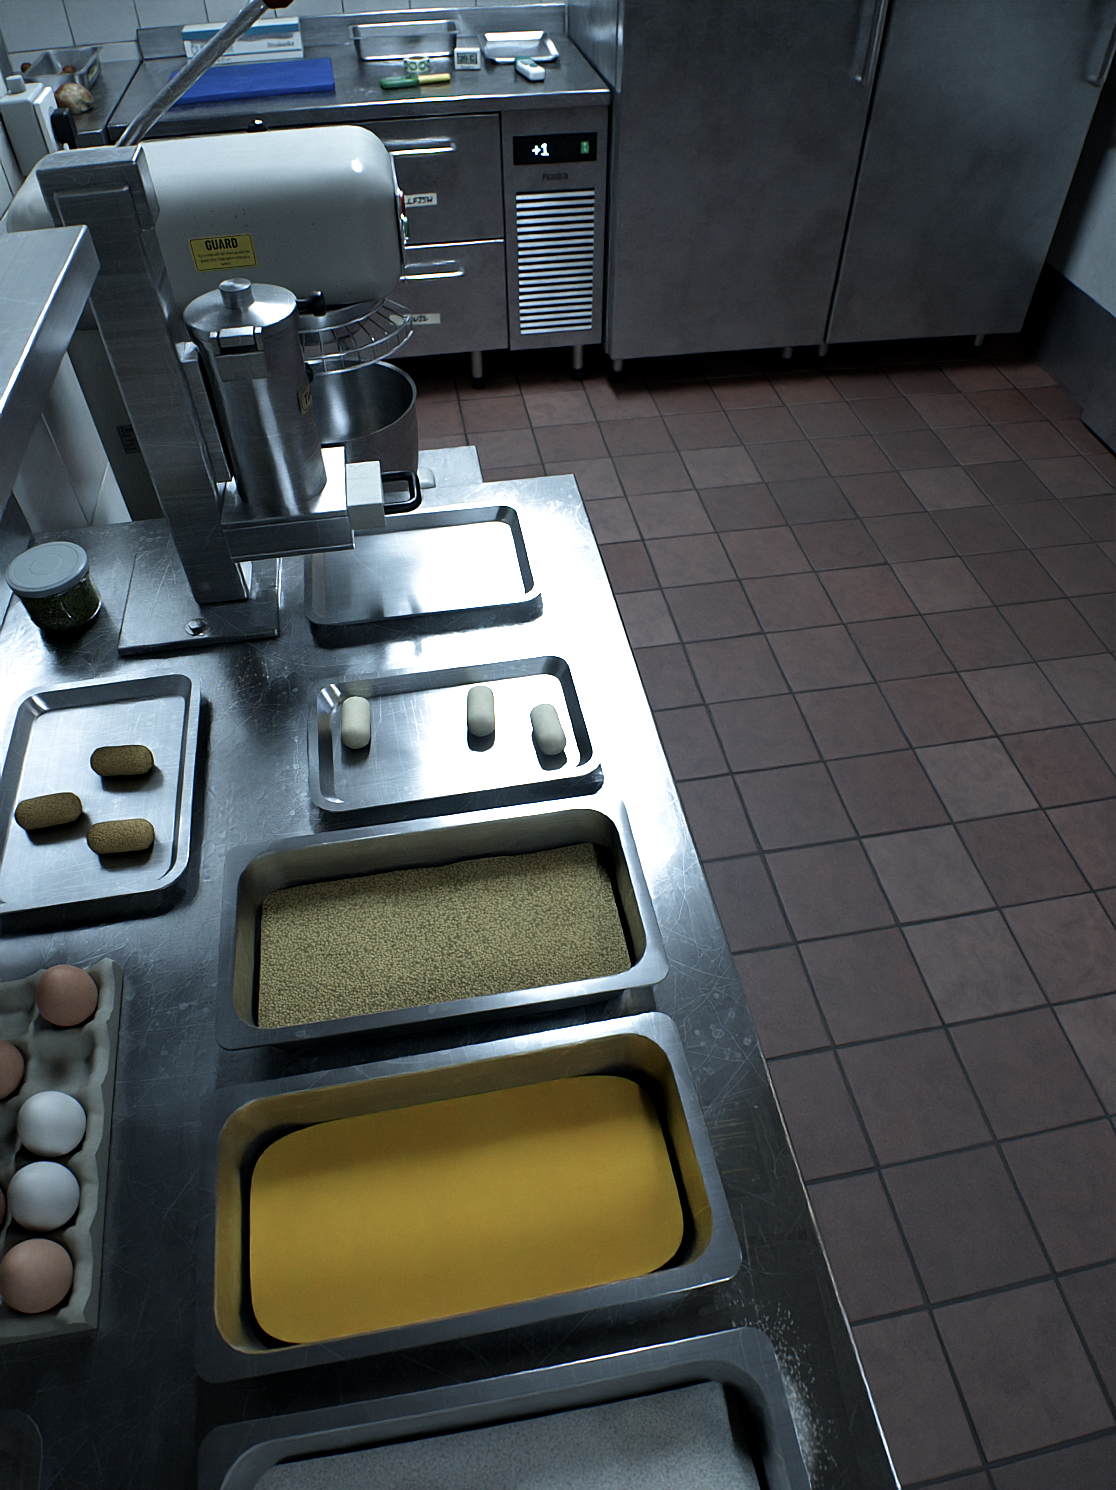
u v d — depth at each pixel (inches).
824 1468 21.25
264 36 104.04
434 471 69.98
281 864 30.23
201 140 46.03
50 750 35.73
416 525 44.76
